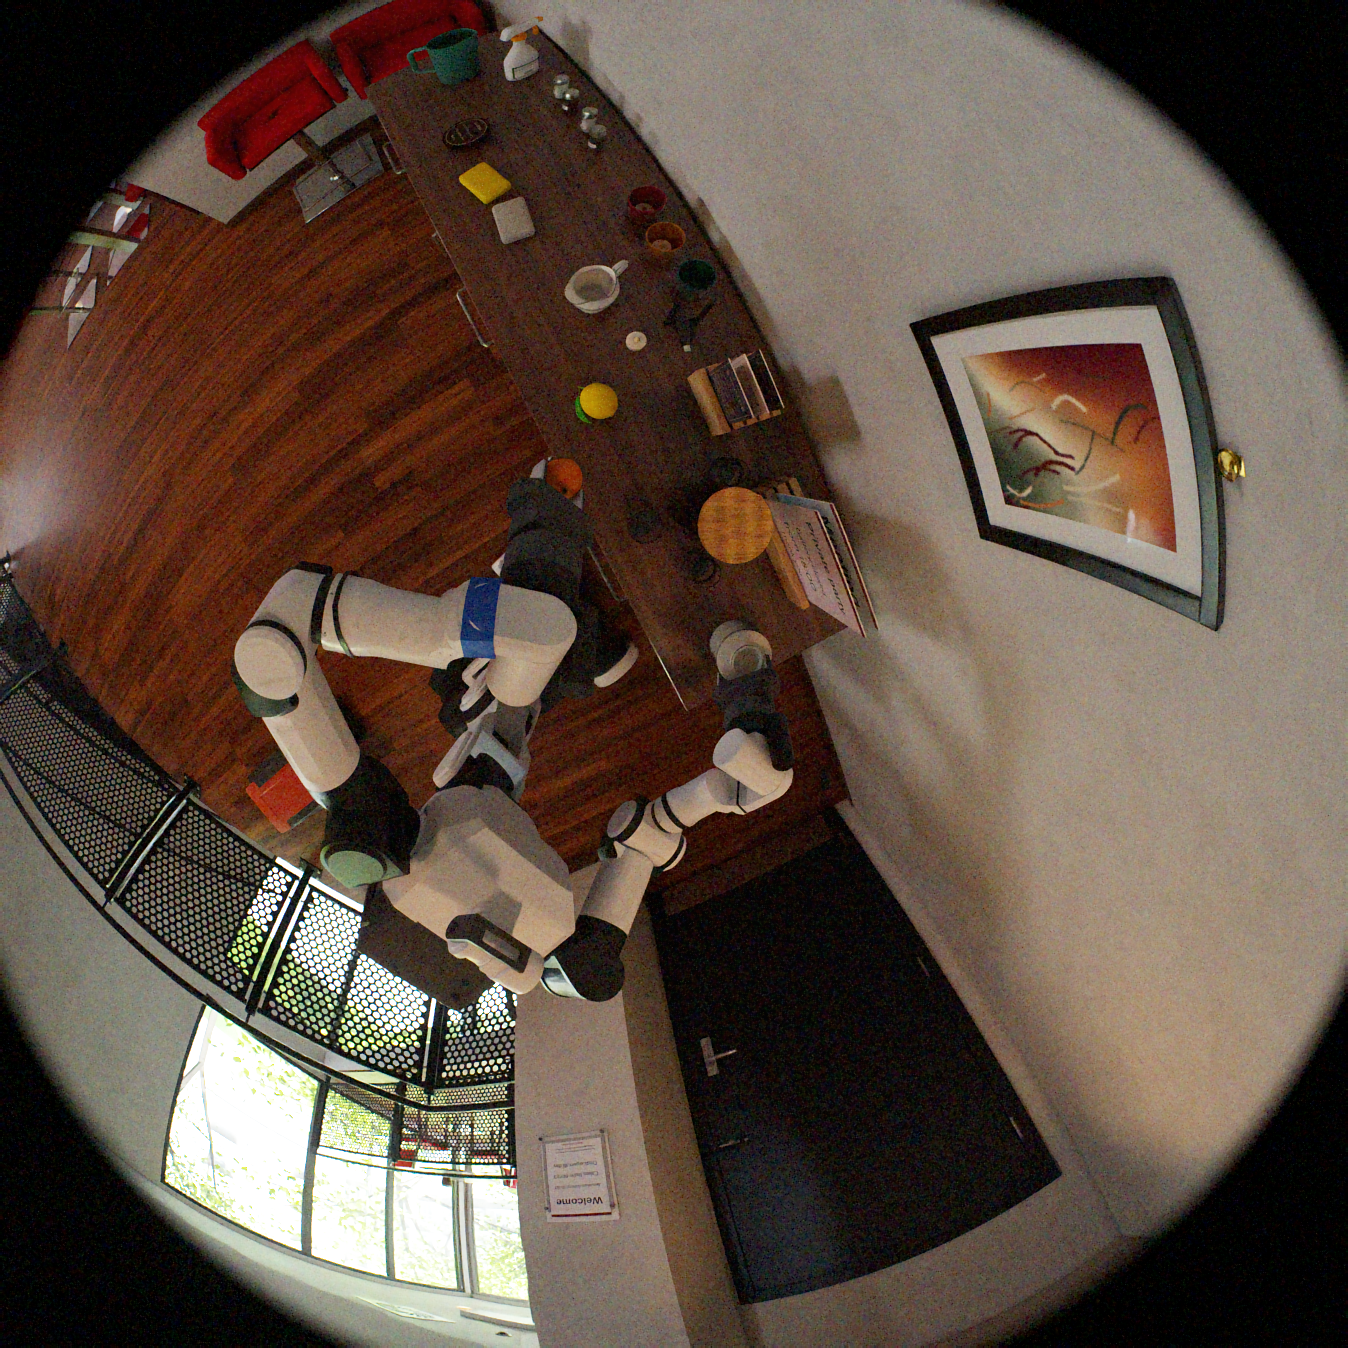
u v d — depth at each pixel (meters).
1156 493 0.248
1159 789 0.366
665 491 0.926
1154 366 0.180
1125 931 0.460
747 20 0.161
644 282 0.757
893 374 0.559
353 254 1.158
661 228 0.710
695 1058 1.576
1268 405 0.088
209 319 1.038
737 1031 1.620
